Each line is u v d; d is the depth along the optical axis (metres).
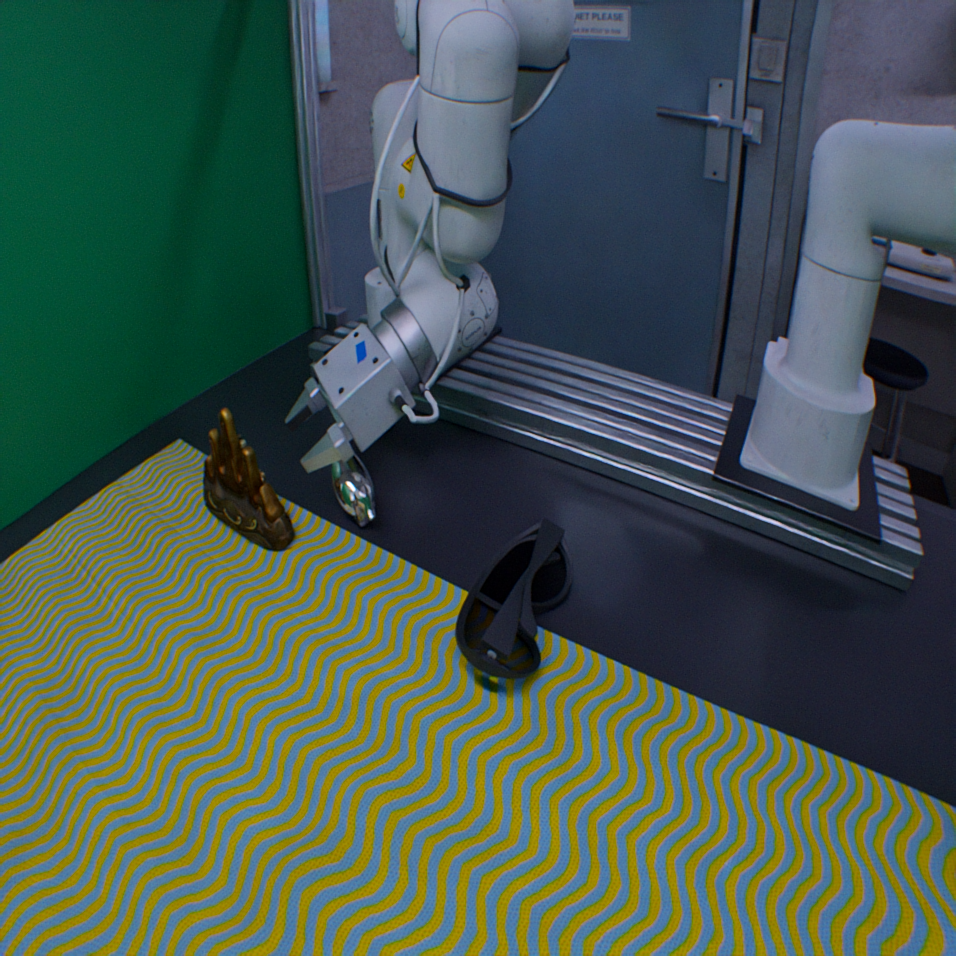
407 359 0.525
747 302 1.324
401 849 0.310
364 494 0.514
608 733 0.366
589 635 0.434
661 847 0.302
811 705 0.365
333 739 0.368
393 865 0.302
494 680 0.404
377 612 0.456
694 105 1.188
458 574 0.489
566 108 1.378
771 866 0.281
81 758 0.340
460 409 0.671
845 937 0.245
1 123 0.448
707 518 0.536
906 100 1.589
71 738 0.351
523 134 1.480
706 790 0.327
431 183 0.428
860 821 0.292
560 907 0.281
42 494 0.585
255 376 0.807
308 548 0.517
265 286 0.833
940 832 0.280
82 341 0.591
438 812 0.329
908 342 1.858
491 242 0.477
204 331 0.756
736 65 1.086
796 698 0.371
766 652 0.407
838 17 1.605
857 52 1.614
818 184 0.398
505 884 0.293
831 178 0.383
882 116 1.647
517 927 0.273
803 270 0.445
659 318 1.485
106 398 0.641
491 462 0.617
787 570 0.474
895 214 0.362
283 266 0.853
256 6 0.655
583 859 0.302
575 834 0.314
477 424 0.661
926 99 1.559
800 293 0.454
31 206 0.492
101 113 0.528
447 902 0.285
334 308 0.928
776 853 0.286
